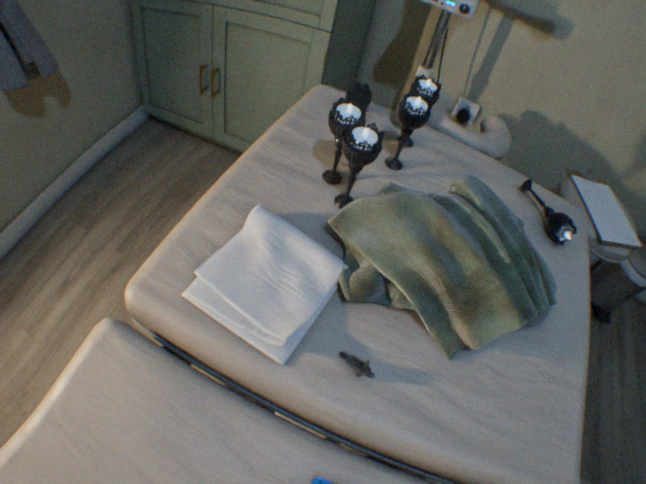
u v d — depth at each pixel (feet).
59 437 1.105
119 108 4.788
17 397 2.895
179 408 1.285
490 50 3.719
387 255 1.602
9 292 3.482
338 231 1.718
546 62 3.464
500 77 3.908
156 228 4.354
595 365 4.135
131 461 1.124
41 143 3.685
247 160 2.076
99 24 3.595
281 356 1.465
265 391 1.443
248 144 4.797
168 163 4.988
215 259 1.642
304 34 3.312
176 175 4.881
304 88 3.805
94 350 1.337
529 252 1.604
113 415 1.208
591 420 3.671
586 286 1.954
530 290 1.512
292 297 1.603
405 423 1.384
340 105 1.736
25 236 3.937
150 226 4.356
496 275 1.448
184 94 4.624
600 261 4.896
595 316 4.615
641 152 3.551
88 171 4.707
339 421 1.393
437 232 1.579
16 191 3.606
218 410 1.311
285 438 1.298
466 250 1.500
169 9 3.608
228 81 4.174
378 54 4.444
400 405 1.426
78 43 3.473
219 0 3.319
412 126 1.908
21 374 3.024
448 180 2.241
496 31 3.508
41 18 2.970
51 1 2.979
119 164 4.858
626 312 4.761
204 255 1.685
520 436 1.386
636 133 3.443
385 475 1.265
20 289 3.536
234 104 4.413
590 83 3.353
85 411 1.187
